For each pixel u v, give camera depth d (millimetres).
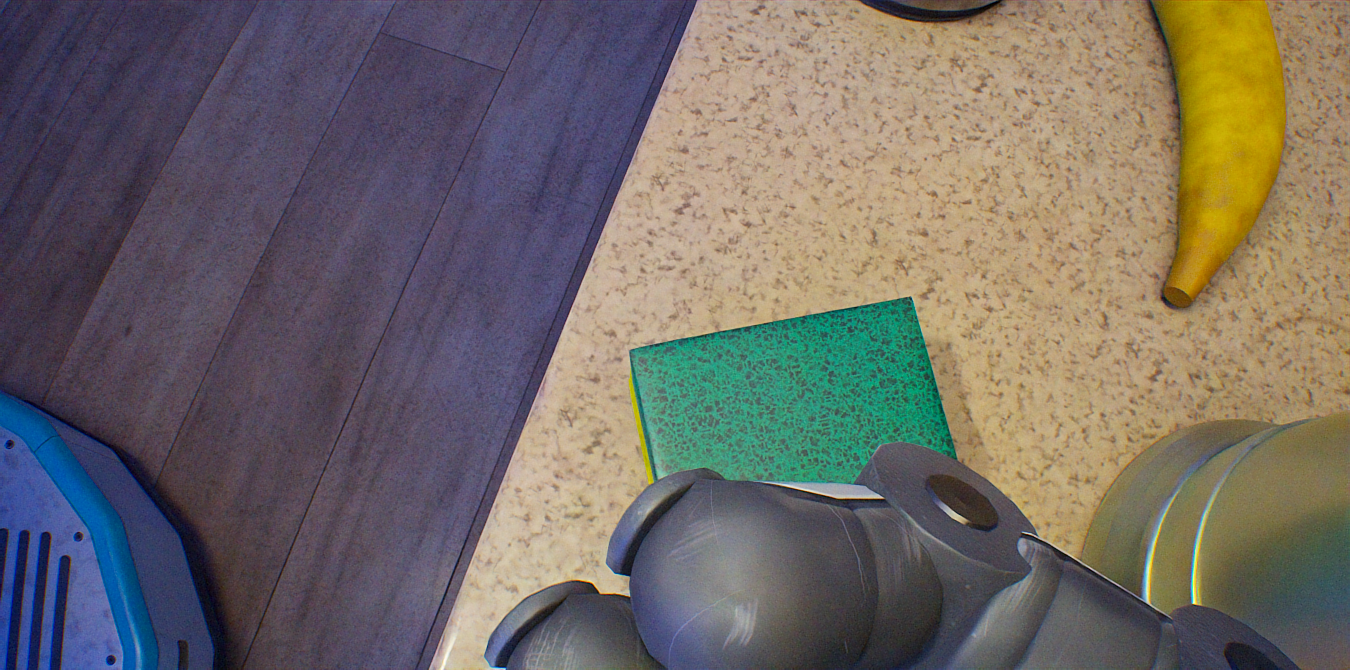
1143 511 251
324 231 1239
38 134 1254
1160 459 261
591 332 276
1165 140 309
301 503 1135
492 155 1286
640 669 95
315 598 1104
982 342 283
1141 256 295
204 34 1315
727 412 240
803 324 247
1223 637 98
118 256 1210
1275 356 288
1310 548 182
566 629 98
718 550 83
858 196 294
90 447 972
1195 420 280
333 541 1125
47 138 1253
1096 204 300
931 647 96
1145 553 243
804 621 83
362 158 1273
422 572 1122
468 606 252
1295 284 297
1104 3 324
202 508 1124
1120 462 275
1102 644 92
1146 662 91
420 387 1188
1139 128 309
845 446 238
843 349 246
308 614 1097
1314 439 203
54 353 1166
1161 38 321
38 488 865
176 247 1219
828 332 247
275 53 1312
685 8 1373
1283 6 331
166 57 1301
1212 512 223
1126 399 281
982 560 93
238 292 1207
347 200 1254
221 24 1321
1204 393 283
